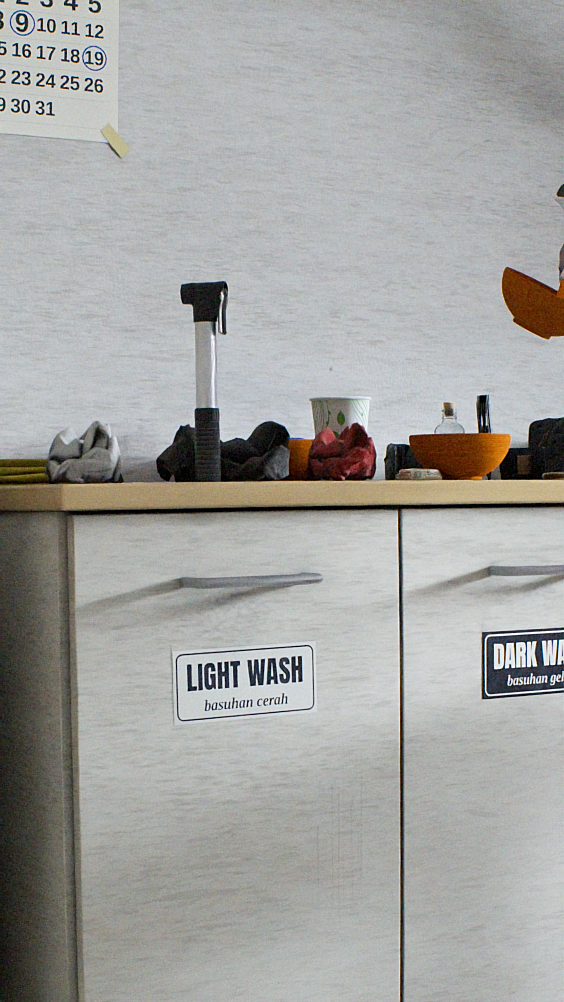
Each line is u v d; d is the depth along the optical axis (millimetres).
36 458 2386
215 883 1953
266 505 1939
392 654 2040
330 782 2012
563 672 2152
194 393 2485
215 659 1939
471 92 2669
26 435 2377
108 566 1878
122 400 2437
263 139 2513
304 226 2549
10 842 2017
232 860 1961
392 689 2043
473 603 2087
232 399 2511
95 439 1946
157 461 2099
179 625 1918
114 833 1897
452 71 2652
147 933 1920
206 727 1939
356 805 2029
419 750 2063
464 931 2106
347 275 2585
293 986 2005
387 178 2608
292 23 2525
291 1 2522
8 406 2364
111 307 2422
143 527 1894
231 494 1919
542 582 2131
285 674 1979
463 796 2095
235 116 2491
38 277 2373
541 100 2729
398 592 2040
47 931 1940
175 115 2449
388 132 2605
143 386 2450
